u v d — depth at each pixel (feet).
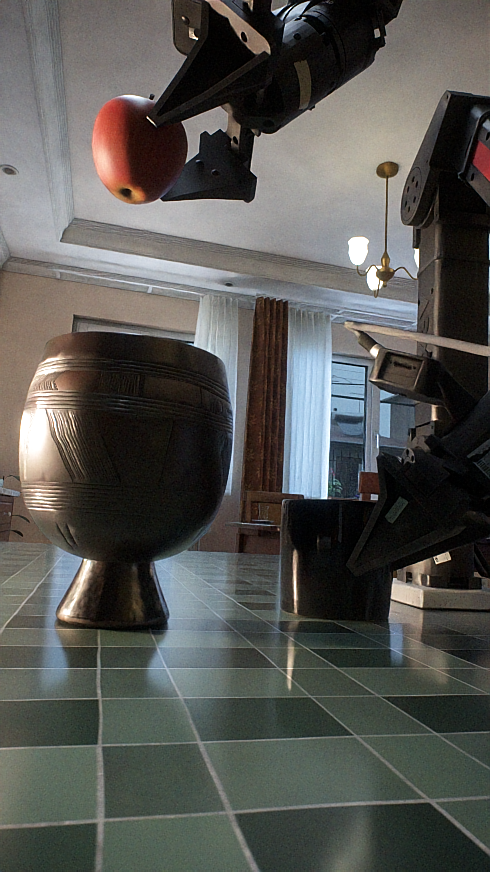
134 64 8.069
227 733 0.533
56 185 10.649
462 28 7.164
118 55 7.929
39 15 7.094
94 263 13.520
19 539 12.794
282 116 1.310
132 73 8.237
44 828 0.355
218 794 0.414
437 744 0.539
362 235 12.380
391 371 1.275
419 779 0.460
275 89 1.280
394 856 0.349
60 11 7.286
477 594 1.515
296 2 1.472
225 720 0.567
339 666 0.816
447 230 1.651
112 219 12.375
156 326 14.354
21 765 0.440
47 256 13.304
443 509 1.001
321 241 12.755
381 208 11.293
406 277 14.293
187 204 11.593
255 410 13.483
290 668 0.787
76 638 0.888
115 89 8.569
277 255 13.532
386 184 9.983
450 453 1.146
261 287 14.292
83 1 7.122
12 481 12.931
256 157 9.958
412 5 6.894
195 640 0.928
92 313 13.948
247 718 0.577
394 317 14.836
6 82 7.919
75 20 7.406
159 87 8.473
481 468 1.112
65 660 0.754
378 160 9.830
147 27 7.443
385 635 1.078
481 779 0.467
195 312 14.631
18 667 0.707
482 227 1.664
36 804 0.383
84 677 0.683
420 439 1.625
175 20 1.381
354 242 9.334
